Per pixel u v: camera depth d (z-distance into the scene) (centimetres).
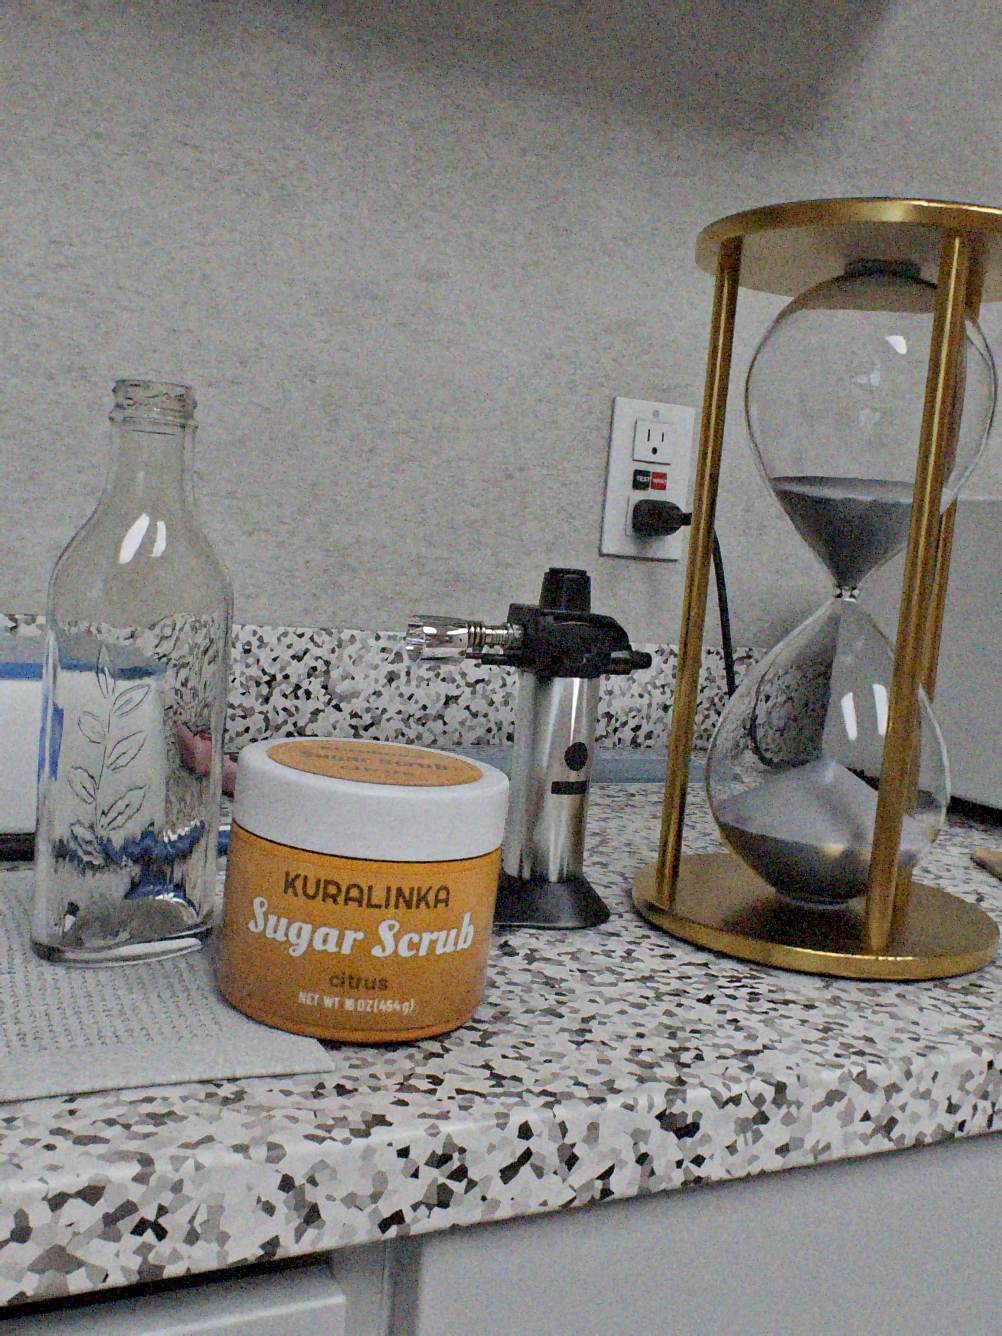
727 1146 37.9
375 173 84.9
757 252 51.2
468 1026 40.5
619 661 53.3
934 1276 43.9
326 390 85.4
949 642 82.4
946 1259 44.1
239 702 83.9
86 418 79.0
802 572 104.5
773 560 103.0
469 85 86.9
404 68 84.8
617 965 47.6
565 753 51.7
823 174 100.4
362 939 37.3
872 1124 40.3
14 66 74.8
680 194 95.1
